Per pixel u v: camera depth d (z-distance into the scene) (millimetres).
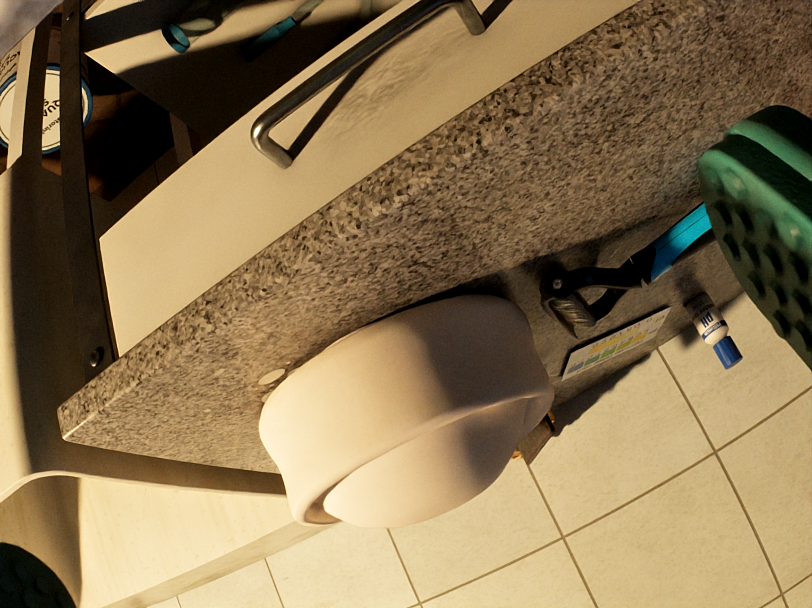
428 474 384
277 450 417
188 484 520
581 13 317
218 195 389
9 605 64
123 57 644
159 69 681
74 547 887
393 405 370
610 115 316
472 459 391
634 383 743
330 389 385
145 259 403
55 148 982
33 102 637
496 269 406
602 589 685
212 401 404
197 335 340
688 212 453
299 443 393
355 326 395
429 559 784
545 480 755
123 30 615
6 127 893
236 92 759
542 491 752
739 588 614
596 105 304
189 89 724
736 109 358
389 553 809
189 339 341
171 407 389
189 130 984
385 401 372
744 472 656
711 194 59
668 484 691
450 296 412
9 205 537
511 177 329
